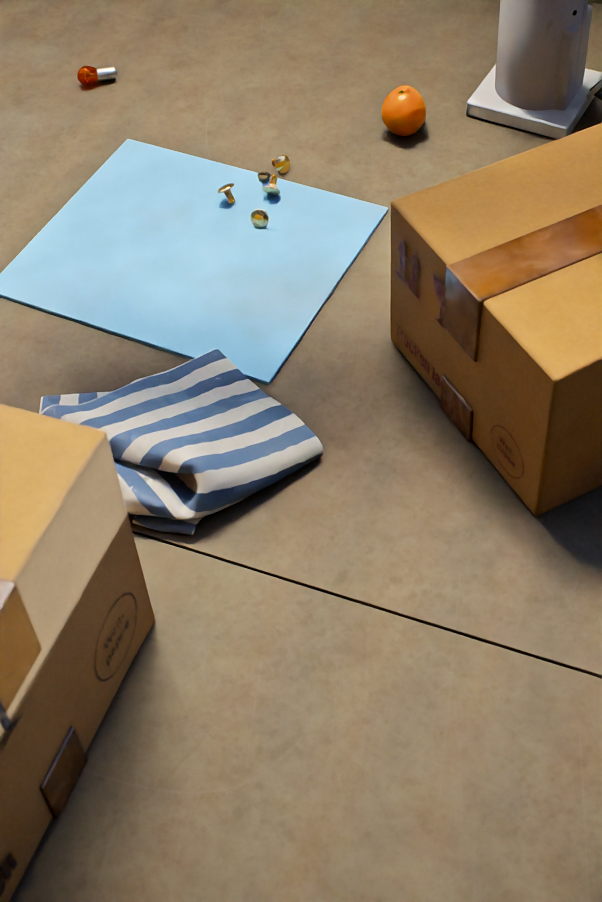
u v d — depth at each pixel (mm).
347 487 1028
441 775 857
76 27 1528
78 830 843
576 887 800
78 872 824
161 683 915
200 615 953
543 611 940
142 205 1281
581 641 921
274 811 845
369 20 1503
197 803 852
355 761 867
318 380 1110
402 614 945
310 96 1402
